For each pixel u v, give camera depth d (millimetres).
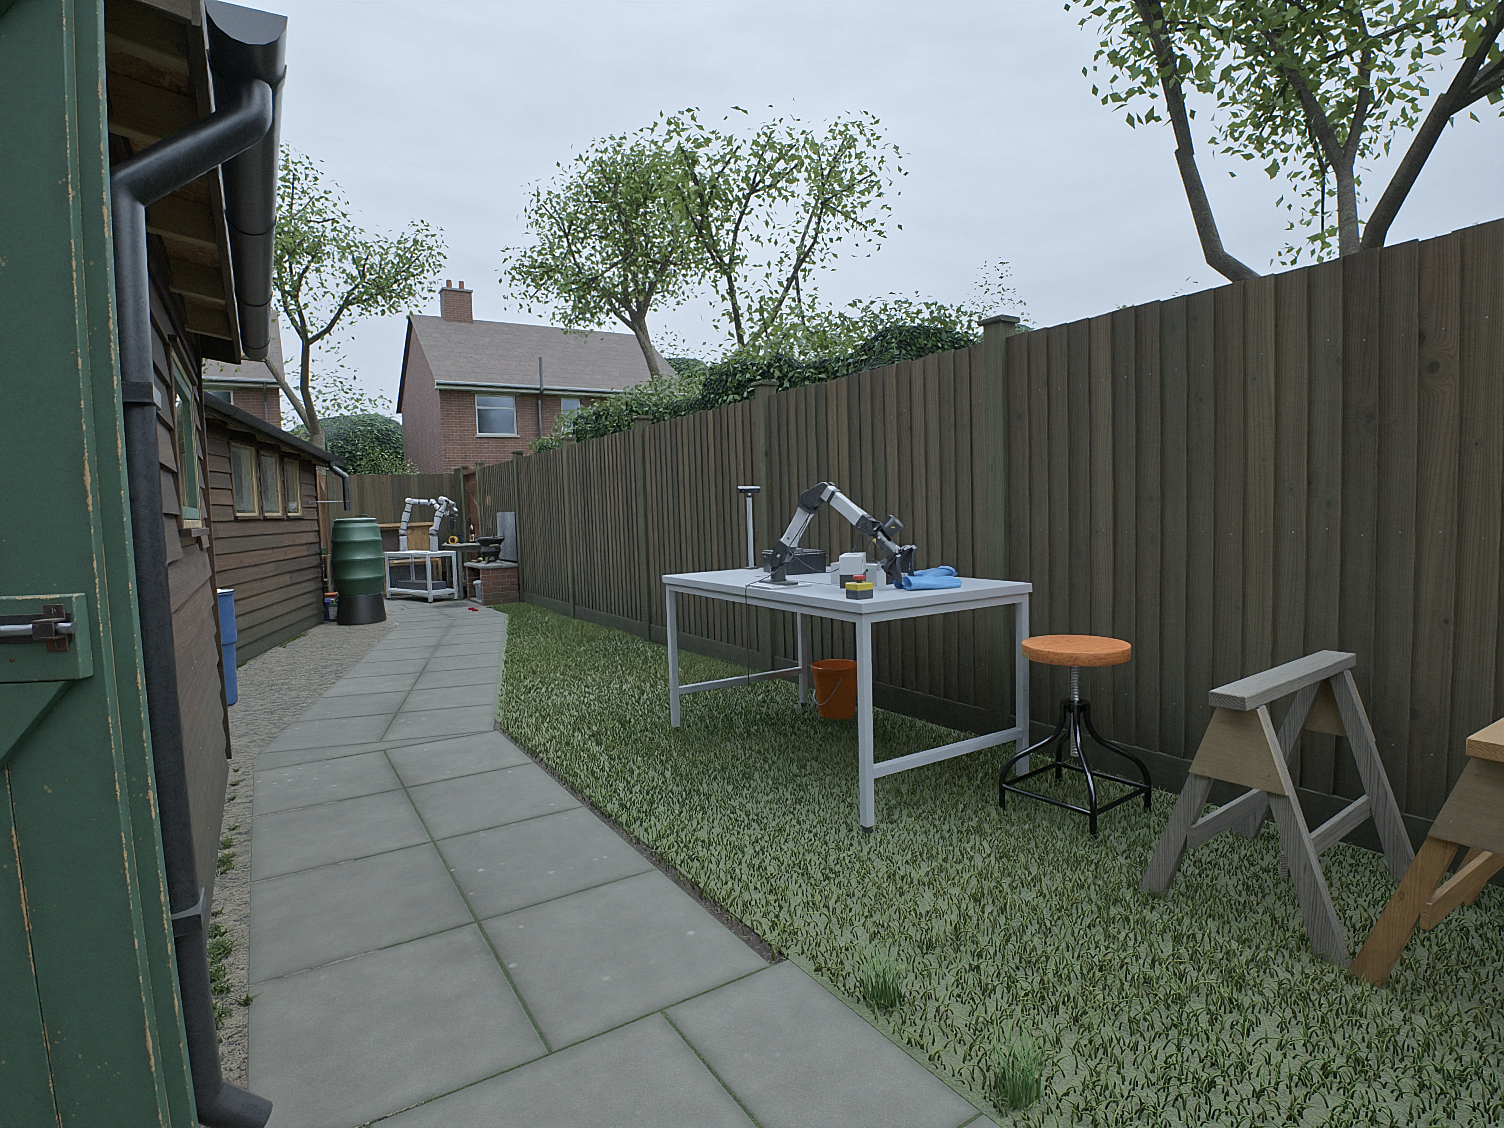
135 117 1425
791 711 4189
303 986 1805
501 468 10193
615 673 5237
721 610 5533
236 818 2868
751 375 5806
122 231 1146
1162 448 2770
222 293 2506
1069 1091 1374
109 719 850
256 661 6171
